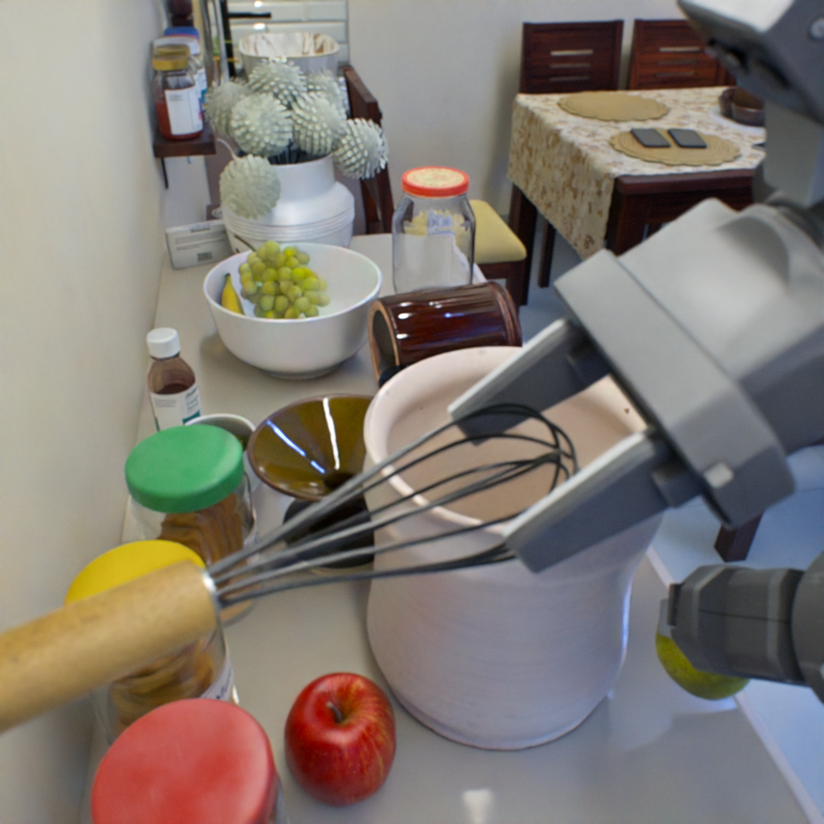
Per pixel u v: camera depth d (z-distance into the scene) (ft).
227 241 3.867
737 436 0.712
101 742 1.771
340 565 2.124
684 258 0.863
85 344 2.143
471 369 1.812
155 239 3.743
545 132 7.613
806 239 0.761
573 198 7.168
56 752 1.547
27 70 1.867
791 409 0.761
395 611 1.666
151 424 2.775
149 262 3.473
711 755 1.755
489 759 1.744
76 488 1.897
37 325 1.727
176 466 1.821
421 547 1.441
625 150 6.766
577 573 1.395
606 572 1.420
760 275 0.786
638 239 6.532
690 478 0.769
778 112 0.736
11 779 1.309
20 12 1.861
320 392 2.949
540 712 1.642
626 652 1.983
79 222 2.228
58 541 1.708
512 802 1.664
